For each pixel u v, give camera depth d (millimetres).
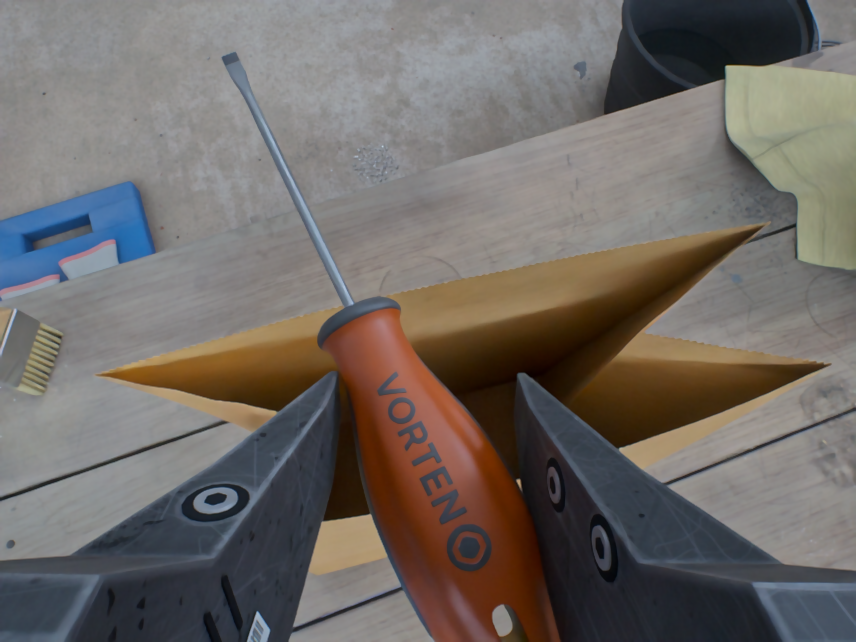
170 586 61
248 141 1163
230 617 76
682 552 72
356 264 533
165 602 61
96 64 1208
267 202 1125
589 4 1280
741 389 203
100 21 1239
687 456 490
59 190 1123
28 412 488
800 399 506
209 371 199
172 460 480
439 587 103
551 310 246
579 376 342
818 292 535
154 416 490
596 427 310
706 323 524
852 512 479
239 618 78
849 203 525
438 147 1168
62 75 1198
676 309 527
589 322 294
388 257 535
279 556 92
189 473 477
